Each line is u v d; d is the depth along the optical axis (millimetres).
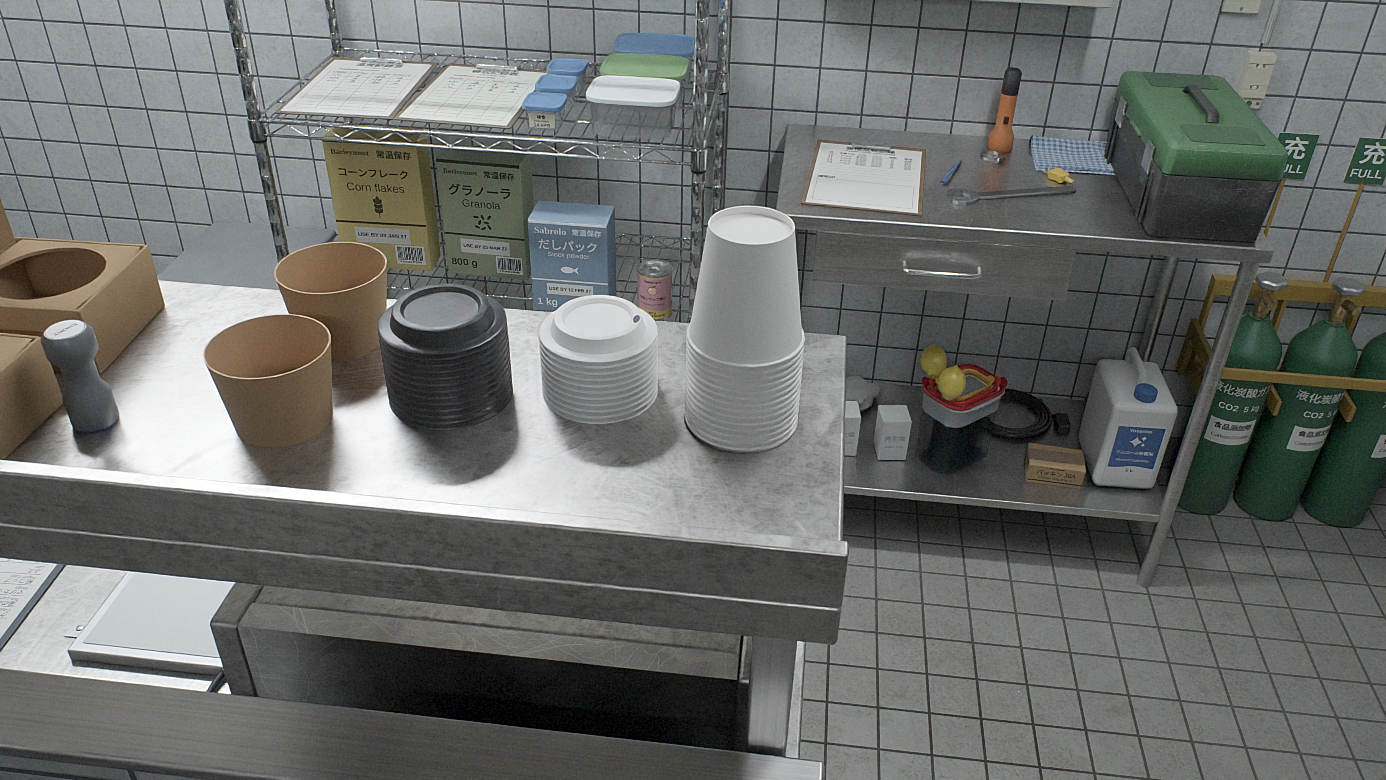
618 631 767
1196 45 2308
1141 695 2282
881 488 2488
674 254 2718
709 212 2646
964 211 2149
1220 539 2674
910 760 2140
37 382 736
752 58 2431
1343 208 2461
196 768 683
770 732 694
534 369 811
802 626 633
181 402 768
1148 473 2467
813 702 2249
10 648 1212
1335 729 2222
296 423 724
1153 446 2427
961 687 2289
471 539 626
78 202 2837
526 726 786
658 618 643
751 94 2476
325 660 772
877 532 2668
